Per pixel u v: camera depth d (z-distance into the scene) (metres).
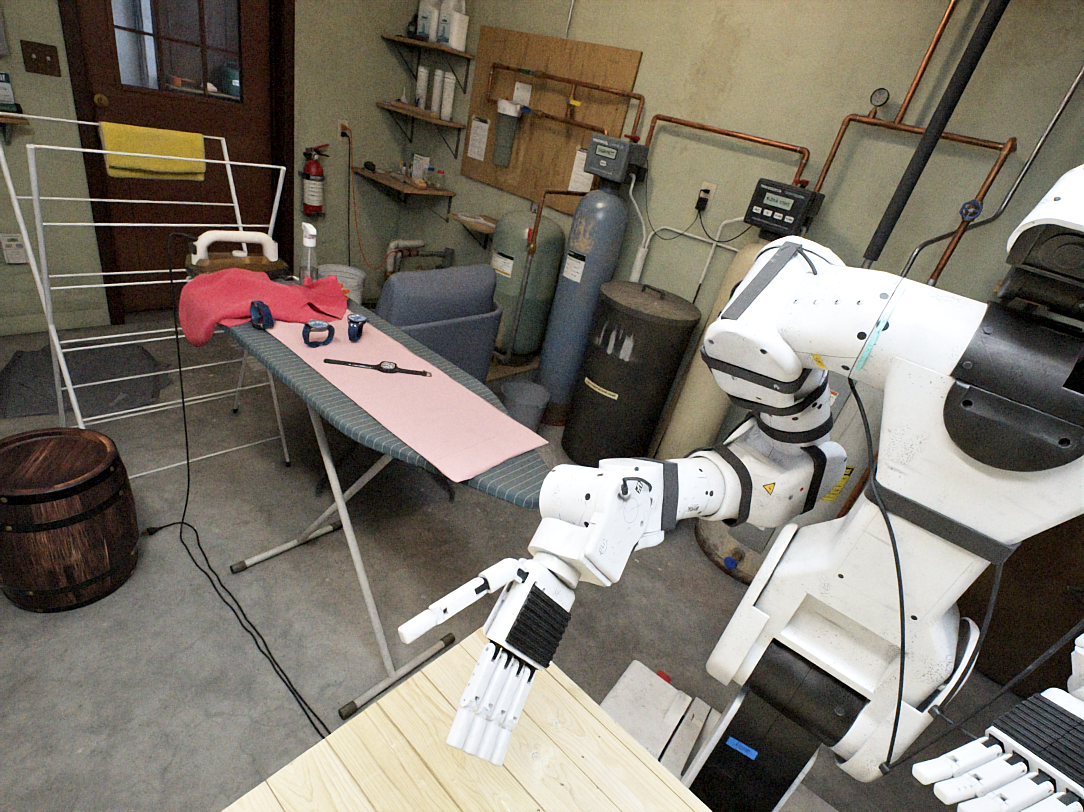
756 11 2.171
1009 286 0.437
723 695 1.747
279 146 3.124
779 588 0.642
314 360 1.219
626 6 2.496
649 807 0.651
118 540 1.519
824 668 0.645
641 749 0.711
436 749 0.654
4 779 1.159
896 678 0.593
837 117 2.085
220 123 2.926
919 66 1.896
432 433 1.071
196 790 1.220
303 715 1.409
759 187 2.035
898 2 1.890
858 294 0.496
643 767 0.691
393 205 3.818
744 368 0.596
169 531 1.816
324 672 1.520
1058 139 1.724
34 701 1.298
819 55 2.073
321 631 1.627
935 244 1.988
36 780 1.170
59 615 1.490
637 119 2.518
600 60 2.621
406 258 3.947
